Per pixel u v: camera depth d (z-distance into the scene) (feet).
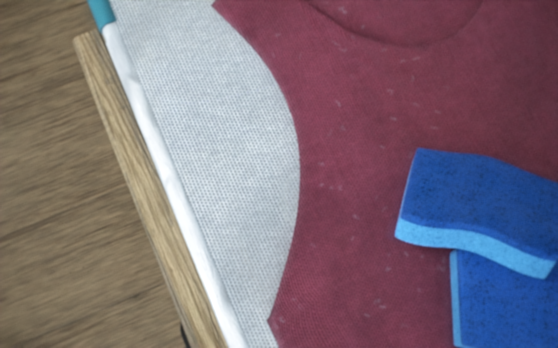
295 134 1.722
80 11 5.414
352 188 1.656
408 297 1.589
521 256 1.452
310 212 1.636
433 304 1.585
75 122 5.172
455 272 1.547
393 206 1.645
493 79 1.735
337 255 1.612
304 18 1.772
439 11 1.800
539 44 1.761
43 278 4.863
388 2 1.805
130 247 4.928
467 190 1.518
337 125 1.697
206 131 1.719
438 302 1.587
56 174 5.064
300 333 1.568
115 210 4.998
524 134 1.697
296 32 1.761
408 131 1.695
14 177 5.054
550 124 1.705
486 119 1.706
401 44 1.774
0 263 4.888
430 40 1.778
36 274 4.870
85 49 2.182
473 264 1.518
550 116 1.710
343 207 1.643
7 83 5.247
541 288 1.506
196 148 1.704
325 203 1.644
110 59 2.174
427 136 1.693
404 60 1.745
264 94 1.748
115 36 1.775
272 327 1.581
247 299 1.611
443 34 1.783
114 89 2.147
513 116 1.709
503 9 1.785
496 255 1.487
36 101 5.212
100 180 5.056
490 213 1.480
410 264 1.609
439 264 1.610
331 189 1.654
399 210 1.643
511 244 1.445
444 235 1.484
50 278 4.864
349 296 1.587
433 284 1.598
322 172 1.664
